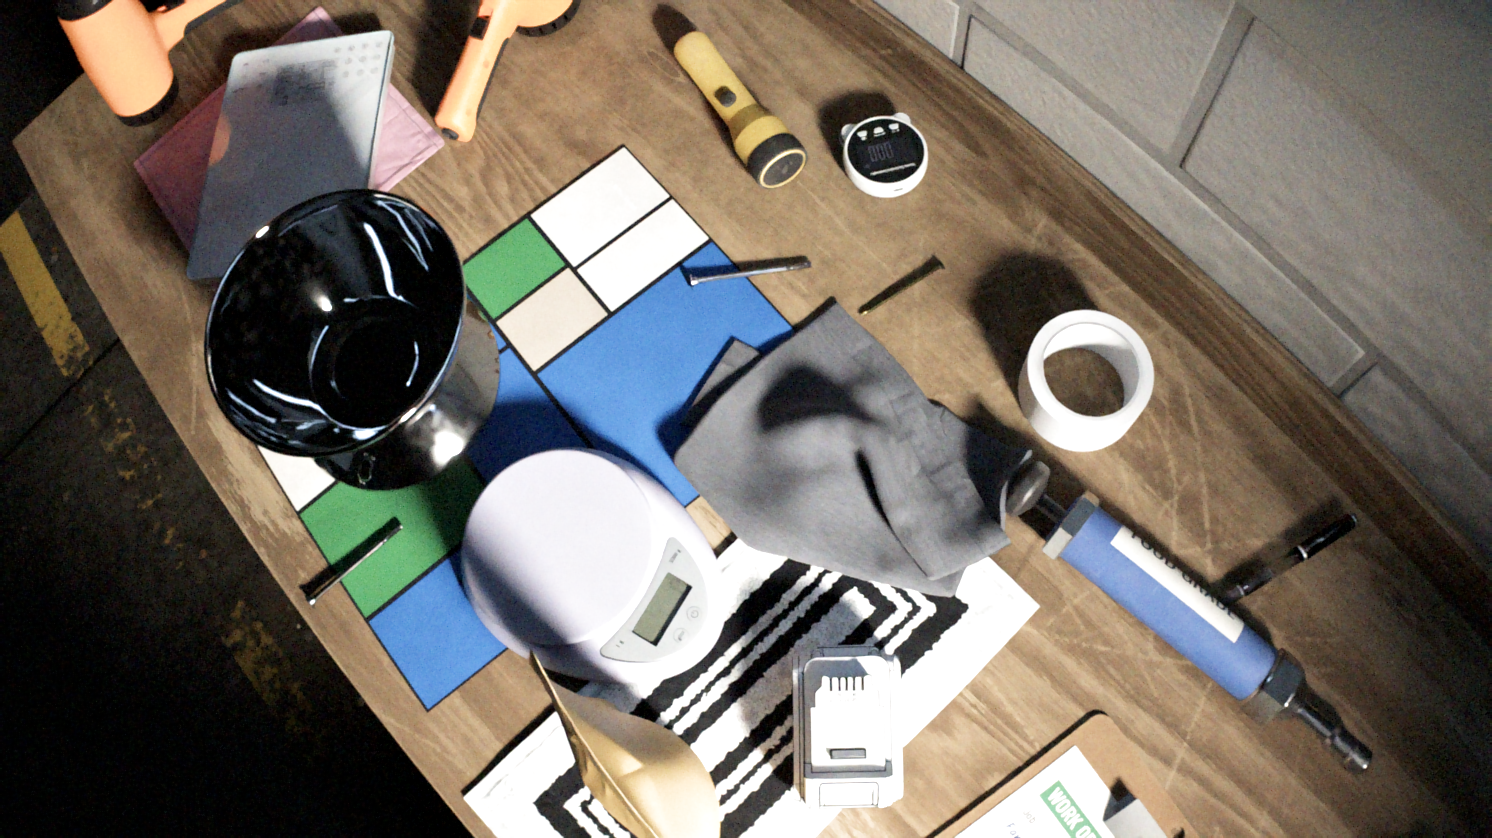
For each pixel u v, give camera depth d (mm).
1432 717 778
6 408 1954
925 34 915
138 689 1755
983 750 802
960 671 817
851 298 924
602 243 953
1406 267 636
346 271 880
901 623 831
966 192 950
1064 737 800
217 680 1754
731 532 867
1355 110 584
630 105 1000
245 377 823
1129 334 848
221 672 1759
